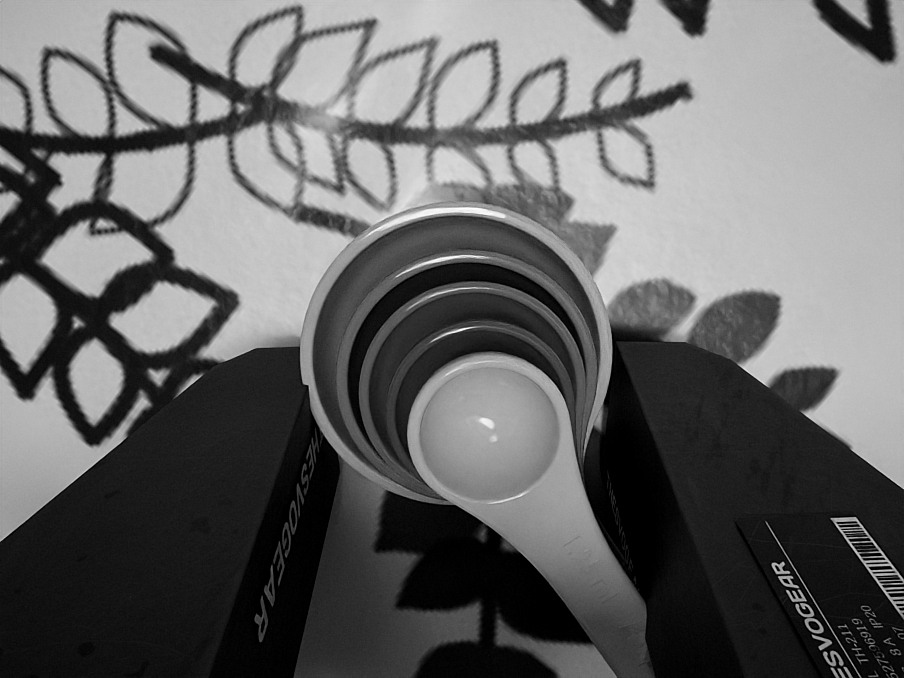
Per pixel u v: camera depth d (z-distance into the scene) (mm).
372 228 87
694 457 76
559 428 77
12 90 110
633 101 106
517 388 84
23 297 115
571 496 79
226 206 111
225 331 114
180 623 60
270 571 72
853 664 54
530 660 118
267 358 98
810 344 110
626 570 87
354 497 116
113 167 111
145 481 76
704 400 86
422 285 95
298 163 110
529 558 81
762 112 106
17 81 110
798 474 74
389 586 118
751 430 80
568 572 81
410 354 79
